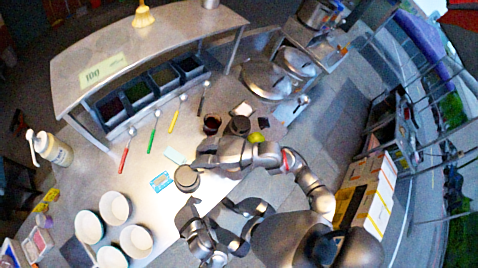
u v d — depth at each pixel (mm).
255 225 656
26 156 715
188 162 605
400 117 1663
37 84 992
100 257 315
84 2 1597
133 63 341
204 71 778
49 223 349
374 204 1106
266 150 374
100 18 1740
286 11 3517
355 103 2679
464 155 671
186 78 692
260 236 488
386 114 2284
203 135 667
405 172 1452
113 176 485
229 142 403
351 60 3532
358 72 3372
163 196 526
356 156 1982
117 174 494
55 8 1072
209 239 349
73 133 469
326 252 285
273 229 441
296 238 356
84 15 1660
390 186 1302
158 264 969
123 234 377
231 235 699
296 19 1210
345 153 2064
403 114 1752
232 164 376
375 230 1004
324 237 291
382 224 1054
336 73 2872
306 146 1885
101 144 449
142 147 567
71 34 1438
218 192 595
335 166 1913
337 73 2889
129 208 422
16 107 729
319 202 414
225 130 635
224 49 1061
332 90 2553
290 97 1360
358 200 1319
